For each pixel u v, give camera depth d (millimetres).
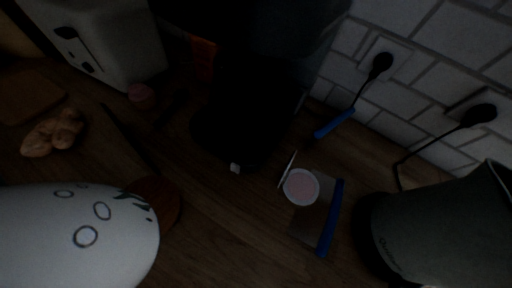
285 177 303
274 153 339
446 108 299
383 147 406
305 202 276
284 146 353
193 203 257
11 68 360
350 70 355
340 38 318
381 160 378
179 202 201
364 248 236
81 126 281
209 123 307
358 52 319
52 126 250
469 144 316
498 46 202
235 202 270
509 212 110
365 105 395
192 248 220
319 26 94
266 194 287
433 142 342
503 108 239
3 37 337
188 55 507
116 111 335
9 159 236
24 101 296
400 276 202
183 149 310
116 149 285
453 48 233
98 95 353
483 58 220
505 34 191
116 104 346
